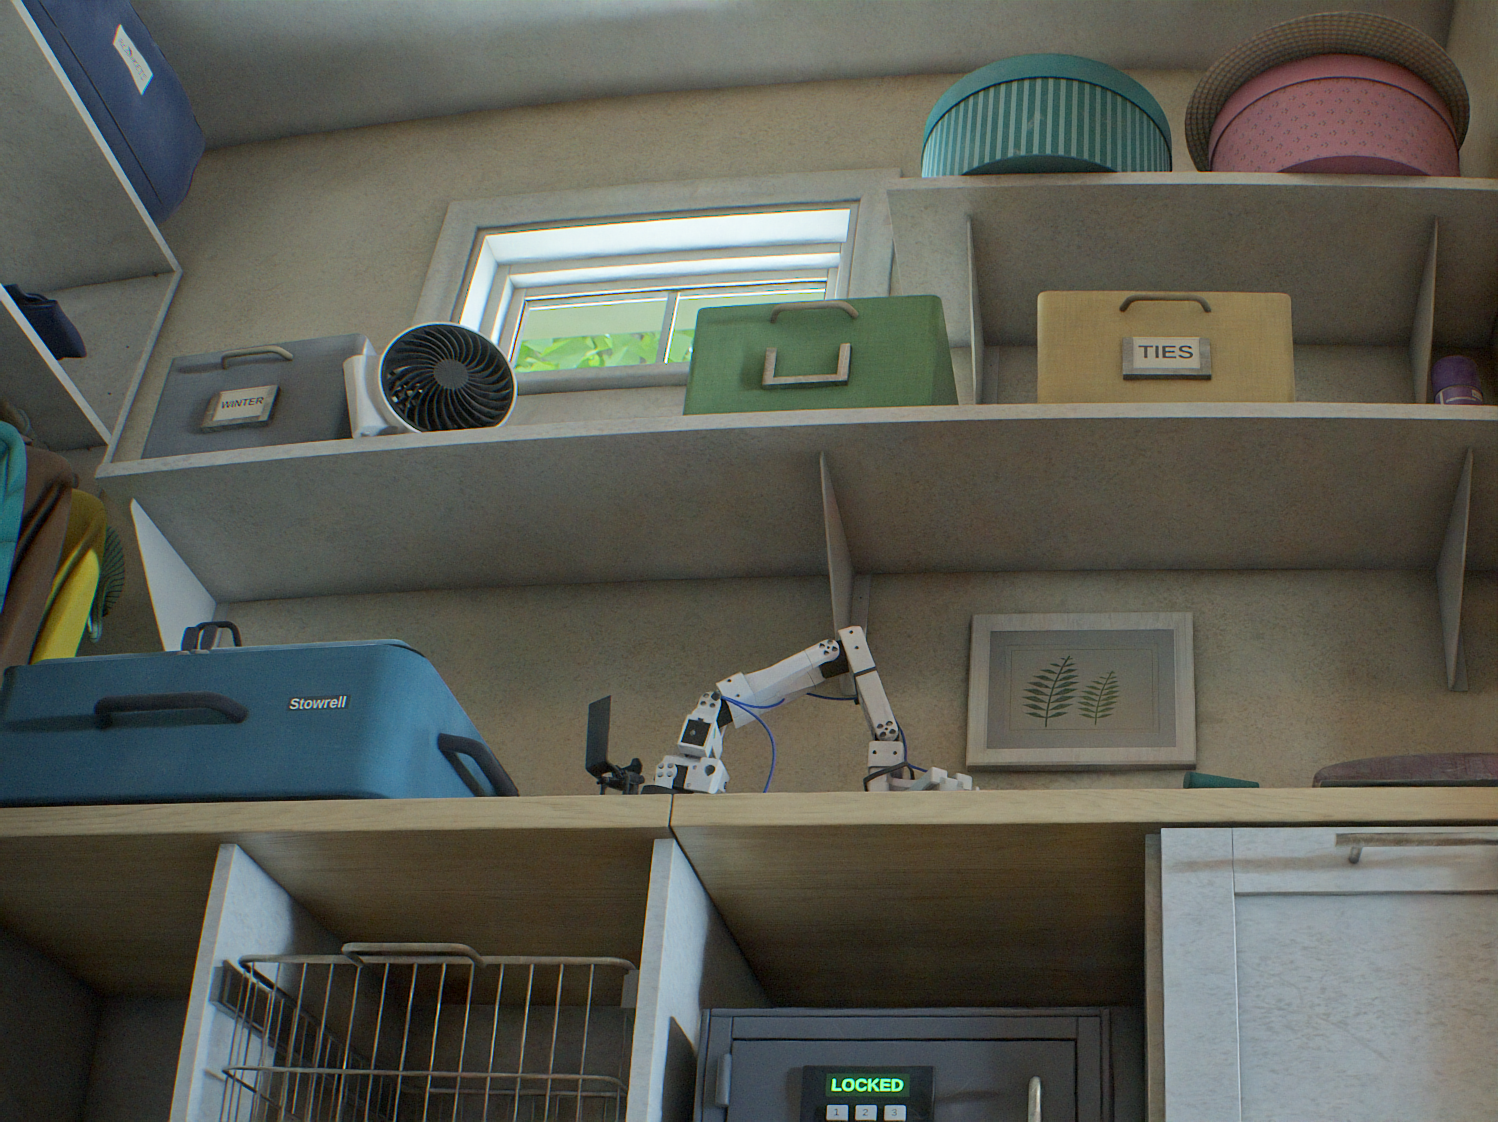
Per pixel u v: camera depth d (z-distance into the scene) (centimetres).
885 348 194.2
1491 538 208.9
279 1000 156.5
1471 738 205.9
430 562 209.3
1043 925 167.6
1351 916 143.8
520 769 204.5
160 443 191.9
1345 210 206.8
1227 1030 138.9
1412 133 205.3
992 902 162.1
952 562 213.4
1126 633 210.1
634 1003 142.3
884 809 146.5
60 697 155.5
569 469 192.9
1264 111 209.0
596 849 150.2
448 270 238.5
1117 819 146.1
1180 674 207.3
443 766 164.6
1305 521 205.9
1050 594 214.2
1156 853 147.5
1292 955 142.4
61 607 190.8
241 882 149.1
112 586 204.3
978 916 165.3
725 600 214.2
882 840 149.1
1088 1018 144.6
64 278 237.4
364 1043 176.4
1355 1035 139.5
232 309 238.5
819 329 195.7
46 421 218.3
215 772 151.7
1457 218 207.6
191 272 242.5
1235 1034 138.7
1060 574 215.5
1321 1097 137.4
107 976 182.5
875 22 244.8
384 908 162.9
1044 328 195.2
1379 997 140.8
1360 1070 138.3
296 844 148.5
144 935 170.0
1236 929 143.3
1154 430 189.5
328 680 155.7
